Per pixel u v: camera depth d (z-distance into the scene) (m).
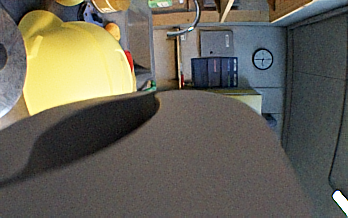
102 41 0.287
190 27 0.860
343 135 1.351
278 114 2.582
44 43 0.257
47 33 0.272
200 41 2.491
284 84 2.477
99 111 0.057
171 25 2.286
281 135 2.645
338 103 1.429
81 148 0.050
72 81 0.252
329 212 1.424
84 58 0.264
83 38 0.275
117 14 0.650
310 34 1.828
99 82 0.276
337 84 1.434
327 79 1.588
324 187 1.572
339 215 1.271
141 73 1.009
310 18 1.687
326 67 1.591
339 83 1.404
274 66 2.441
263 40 2.382
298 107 2.248
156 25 2.204
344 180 1.284
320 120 1.732
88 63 0.266
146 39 1.056
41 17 0.297
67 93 0.252
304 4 0.614
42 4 0.306
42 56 0.249
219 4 0.955
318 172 1.714
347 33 1.210
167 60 2.602
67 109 0.051
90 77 0.266
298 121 2.249
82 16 0.421
